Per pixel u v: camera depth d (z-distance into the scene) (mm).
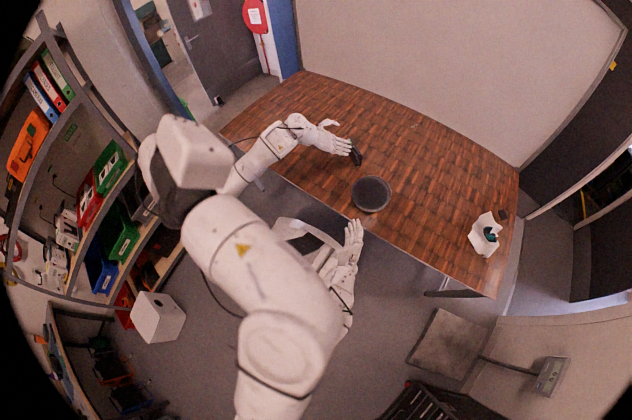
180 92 2582
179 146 157
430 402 542
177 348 883
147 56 525
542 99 531
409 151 908
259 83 2468
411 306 1179
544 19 292
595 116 482
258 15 1557
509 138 790
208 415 580
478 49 591
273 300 155
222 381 813
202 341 967
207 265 168
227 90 2286
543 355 425
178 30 1207
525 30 387
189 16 1200
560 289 1038
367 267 1330
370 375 928
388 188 780
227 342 999
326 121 720
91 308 578
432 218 743
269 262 174
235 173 548
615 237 601
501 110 723
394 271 1312
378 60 939
